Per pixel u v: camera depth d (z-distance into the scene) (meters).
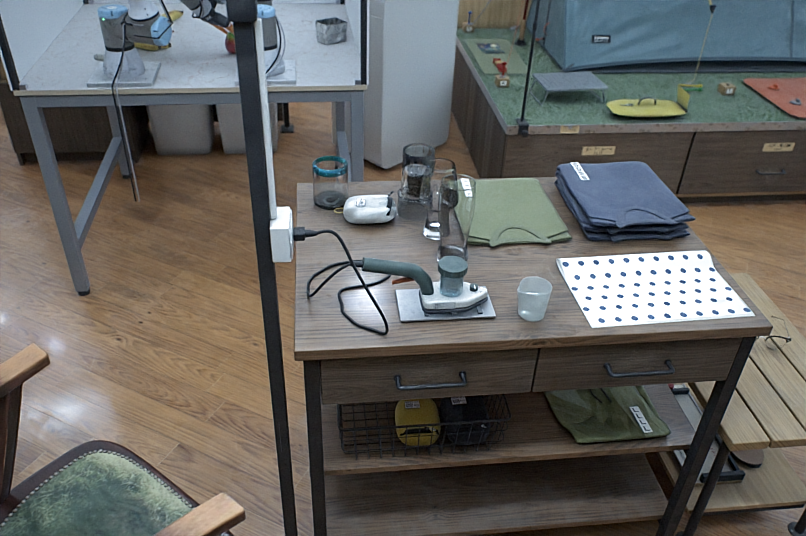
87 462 1.478
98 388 2.295
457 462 1.609
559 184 1.835
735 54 3.694
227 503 1.106
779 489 1.929
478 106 3.579
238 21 0.989
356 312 1.399
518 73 3.584
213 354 2.448
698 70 3.714
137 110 3.620
